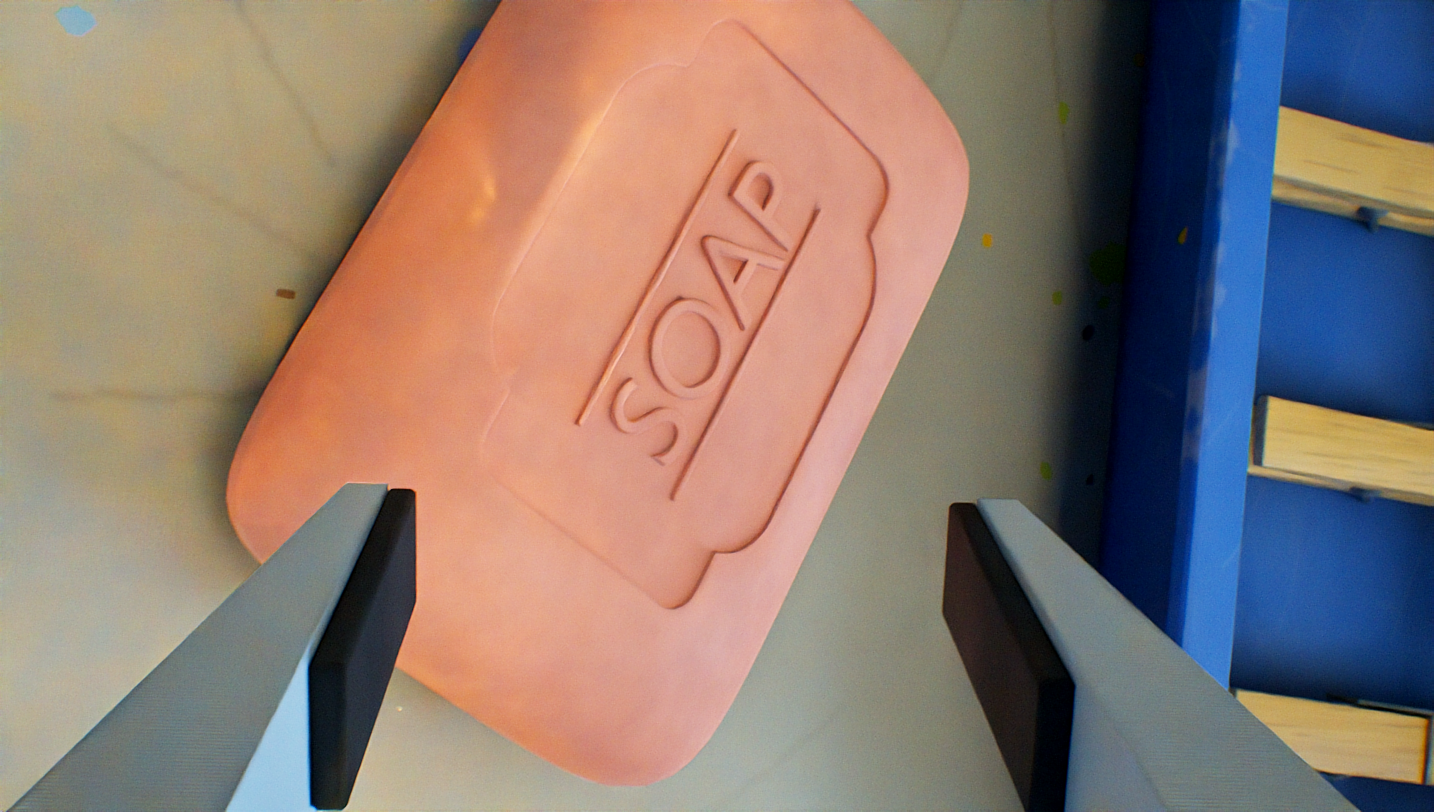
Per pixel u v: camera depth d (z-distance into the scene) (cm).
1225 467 24.6
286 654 9.8
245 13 19.9
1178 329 26.2
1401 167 28.7
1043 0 26.9
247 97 19.9
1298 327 29.6
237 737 8.8
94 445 19.0
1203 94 26.4
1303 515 29.6
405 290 18.5
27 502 18.6
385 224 19.1
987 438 26.2
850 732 24.7
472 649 18.8
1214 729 9.3
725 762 23.5
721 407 20.1
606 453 19.3
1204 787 8.6
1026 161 26.7
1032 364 26.7
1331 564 30.0
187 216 19.6
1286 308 29.4
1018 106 26.6
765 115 20.6
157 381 19.4
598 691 19.4
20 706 18.5
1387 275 31.0
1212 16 26.5
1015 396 26.5
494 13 20.7
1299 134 27.3
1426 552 31.5
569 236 19.2
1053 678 10.1
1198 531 24.3
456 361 18.4
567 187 19.2
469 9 21.5
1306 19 29.8
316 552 11.5
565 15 19.6
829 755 24.5
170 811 8.0
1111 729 9.3
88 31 19.0
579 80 19.4
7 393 18.5
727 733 23.6
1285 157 27.1
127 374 19.2
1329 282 30.1
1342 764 27.8
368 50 20.8
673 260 19.8
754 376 20.4
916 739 25.4
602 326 19.3
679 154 19.9
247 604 10.5
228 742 8.7
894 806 25.2
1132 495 26.6
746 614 20.5
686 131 20.0
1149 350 26.7
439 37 21.3
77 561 18.9
